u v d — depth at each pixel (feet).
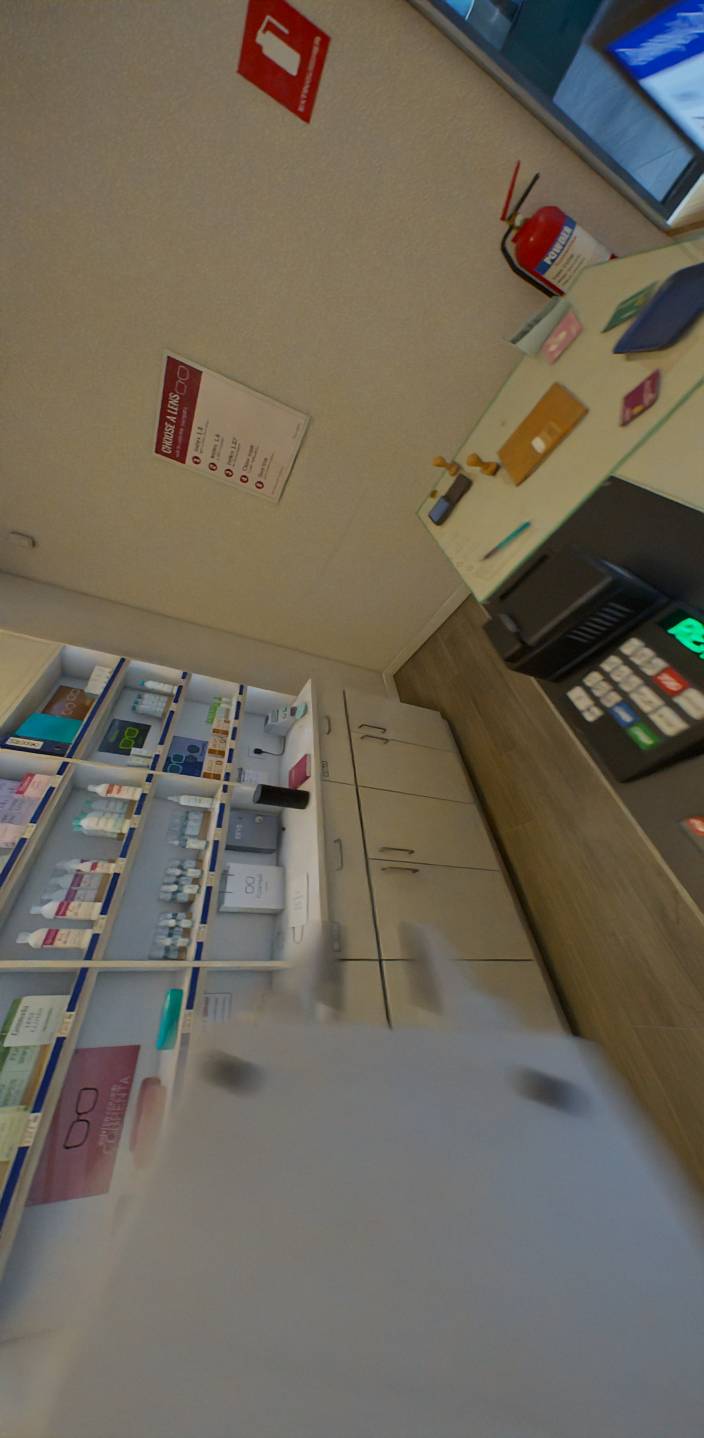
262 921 5.092
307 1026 0.281
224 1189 0.189
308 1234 0.171
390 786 5.832
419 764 6.445
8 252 4.587
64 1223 3.025
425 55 3.679
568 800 5.240
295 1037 0.273
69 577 8.119
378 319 5.113
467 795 6.343
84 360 5.375
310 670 9.578
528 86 3.858
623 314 2.506
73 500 6.873
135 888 4.817
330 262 4.706
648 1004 3.886
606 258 4.448
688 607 1.525
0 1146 2.756
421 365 5.498
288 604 8.805
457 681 8.146
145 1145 0.209
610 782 1.760
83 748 5.013
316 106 3.877
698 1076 3.440
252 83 3.769
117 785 4.959
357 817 5.192
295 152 4.086
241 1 3.460
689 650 1.472
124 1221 0.178
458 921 4.656
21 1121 2.857
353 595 8.646
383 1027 0.278
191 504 6.974
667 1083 3.602
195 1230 0.174
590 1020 4.286
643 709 1.598
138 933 4.506
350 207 4.380
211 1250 0.168
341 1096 0.231
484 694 7.301
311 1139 0.209
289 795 5.145
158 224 4.446
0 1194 2.559
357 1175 0.192
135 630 8.228
